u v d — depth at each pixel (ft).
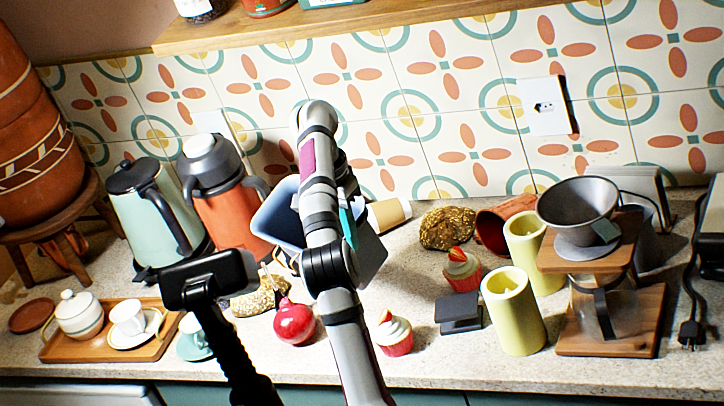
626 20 5.935
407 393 6.176
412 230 7.044
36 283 8.057
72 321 7.117
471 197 7.118
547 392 5.685
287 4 5.898
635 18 5.910
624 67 6.118
